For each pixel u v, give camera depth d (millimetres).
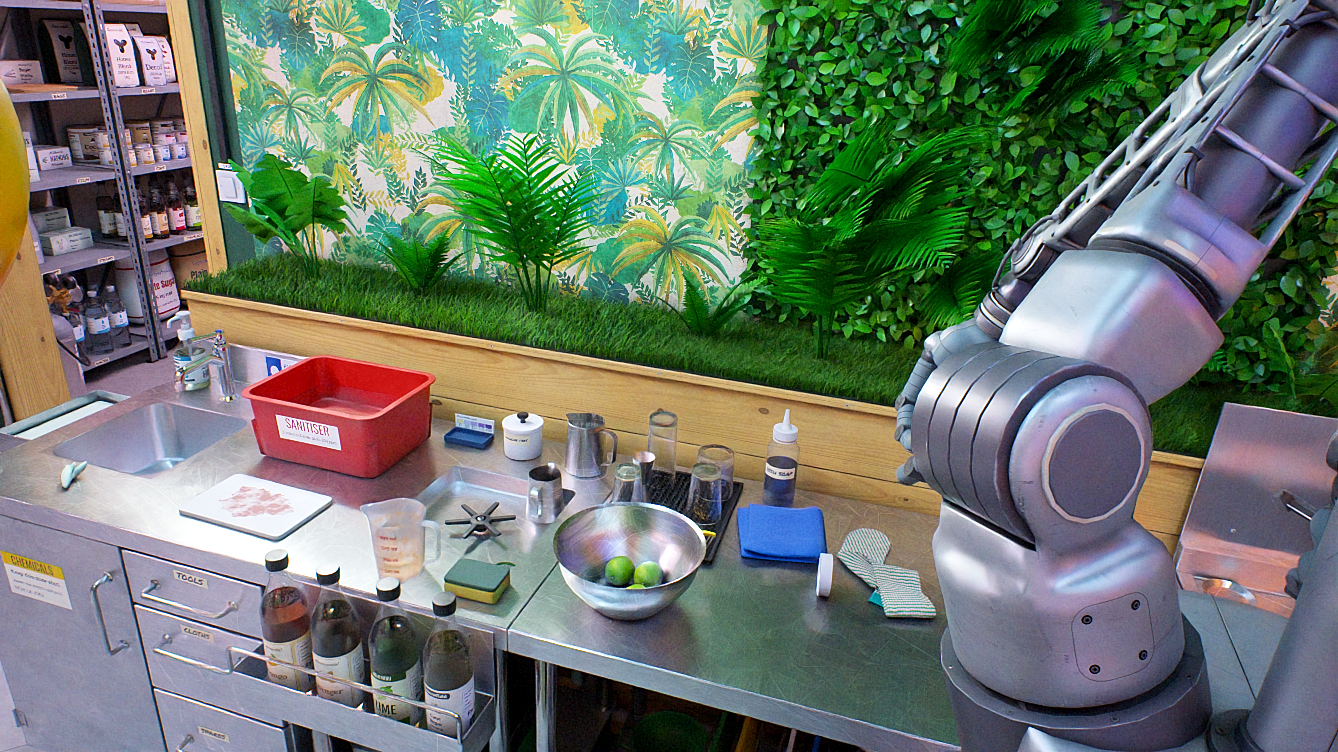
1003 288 1100
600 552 1473
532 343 1877
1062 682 581
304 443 1743
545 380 1907
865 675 1273
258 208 2095
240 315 2113
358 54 2133
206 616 1490
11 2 3435
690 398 1811
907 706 1218
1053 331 592
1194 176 600
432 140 2155
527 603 1397
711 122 1925
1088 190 975
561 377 1891
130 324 4524
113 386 4071
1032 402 548
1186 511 1579
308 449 1747
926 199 1566
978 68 1698
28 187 337
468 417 1922
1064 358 572
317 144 2262
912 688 1252
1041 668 584
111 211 4269
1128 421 552
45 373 3044
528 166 1845
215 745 1689
